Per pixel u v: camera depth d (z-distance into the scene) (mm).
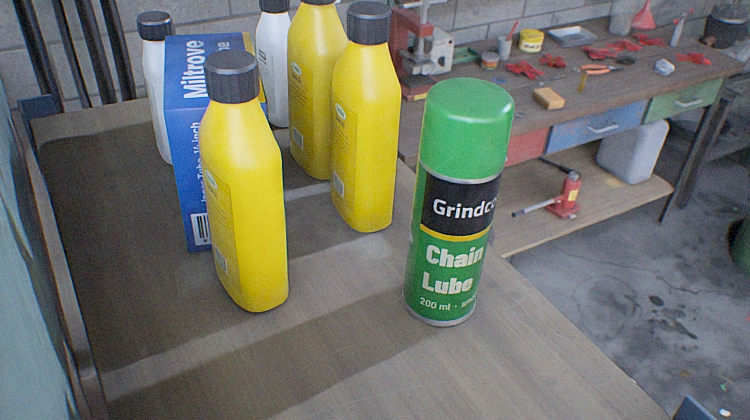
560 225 2632
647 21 2730
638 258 2826
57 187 520
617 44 2588
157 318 413
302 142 538
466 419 365
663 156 3540
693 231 3005
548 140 2168
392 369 390
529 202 2750
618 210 2738
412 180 555
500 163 352
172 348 394
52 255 1044
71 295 976
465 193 353
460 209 360
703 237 2973
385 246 483
